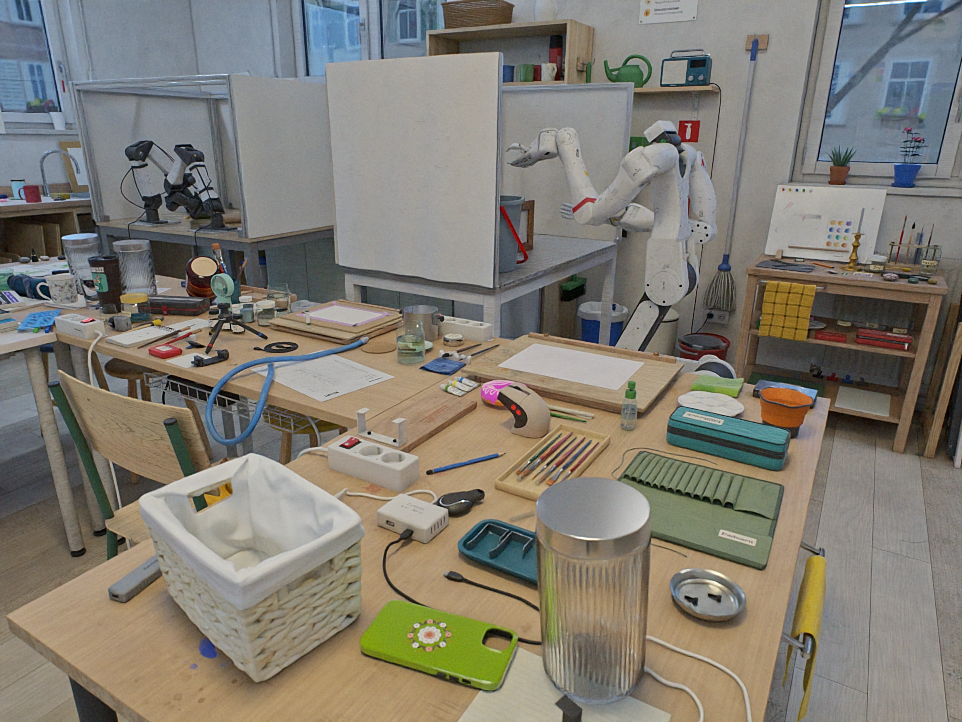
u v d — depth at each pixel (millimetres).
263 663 668
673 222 2325
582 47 3451
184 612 772
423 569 854
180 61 5061
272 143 3152
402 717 636
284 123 3198
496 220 2097
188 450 1195
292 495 788
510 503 1010
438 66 2032
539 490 1040
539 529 619
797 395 1272
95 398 1249
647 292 2408
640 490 1050
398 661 694
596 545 577
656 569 859
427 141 2138
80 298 2196
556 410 1348
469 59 1974
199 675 683
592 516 608
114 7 4572
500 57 1939
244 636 643
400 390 1454
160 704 647
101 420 1285
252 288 2315
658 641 729
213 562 637
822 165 3266
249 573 619
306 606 696
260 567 630
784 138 3218
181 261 4933
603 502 629
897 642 1743
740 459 1141
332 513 741
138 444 1250
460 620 746
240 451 2750
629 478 1079
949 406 2844
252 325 1935
